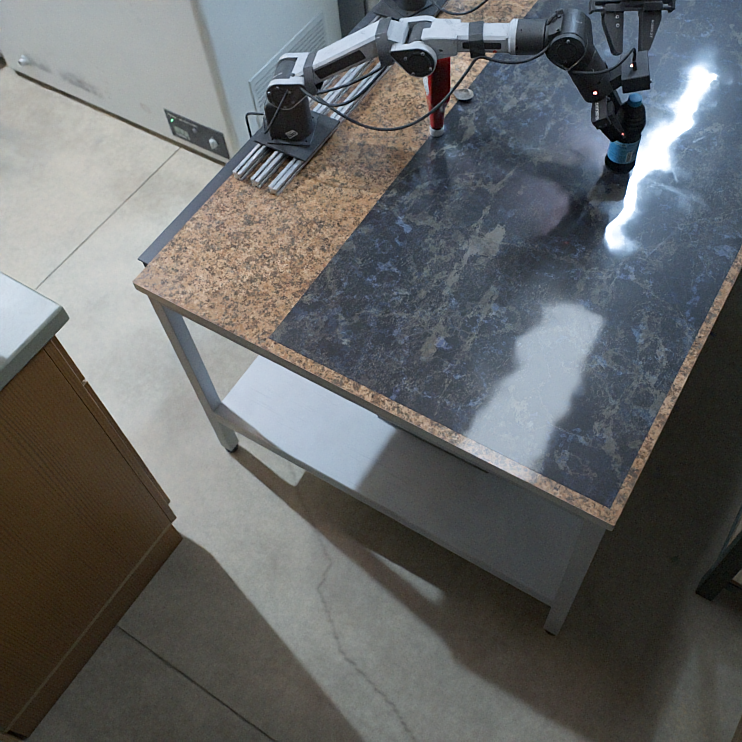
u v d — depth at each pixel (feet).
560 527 5.741
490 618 6.185
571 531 5.720
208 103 8.142
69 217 8.734
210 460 7.073
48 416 4.628
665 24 6.052
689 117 5.528
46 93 9.852
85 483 5.212
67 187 8.976
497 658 6.029
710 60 5.809
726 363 7.183
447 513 5.860
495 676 5.964
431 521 5.838
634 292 4.807
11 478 4.590
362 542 6.578
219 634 6.279
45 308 4.311
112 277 8.247
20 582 5.083
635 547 6.385
